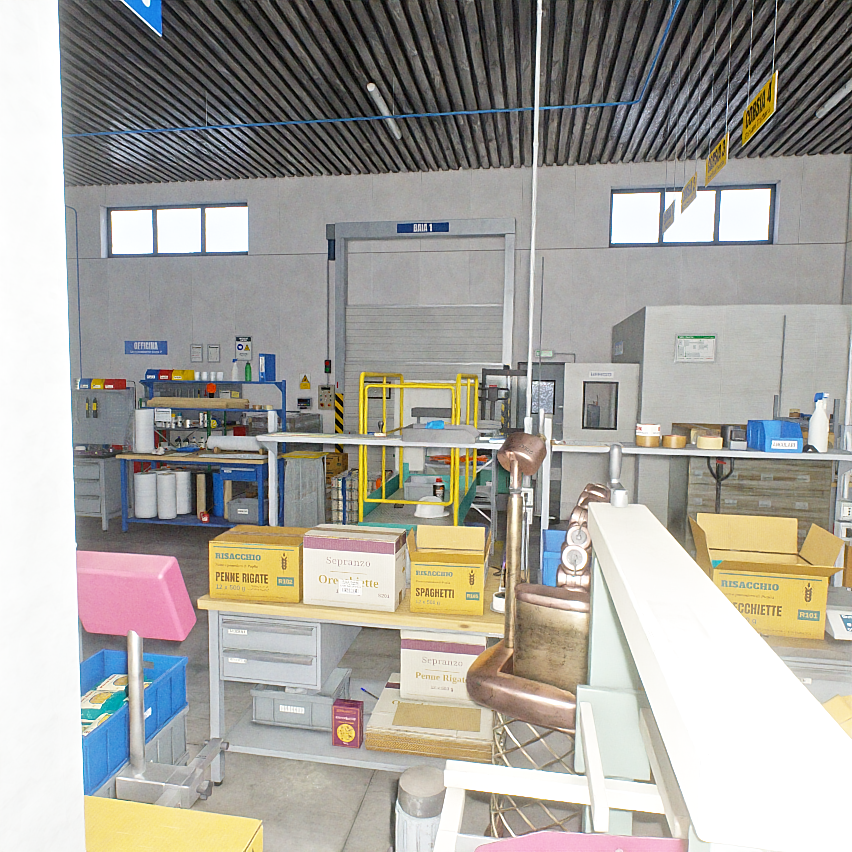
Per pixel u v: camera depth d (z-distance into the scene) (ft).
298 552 8.549
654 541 3.088
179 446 30.741
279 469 23.873
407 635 9.489
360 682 10.776
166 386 38.697
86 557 4.250
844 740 1.395
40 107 1.271
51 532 1.332
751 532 8.643
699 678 1.676
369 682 10.780
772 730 1.431
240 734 9.172
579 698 3.902
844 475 9.253
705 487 18.721
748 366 23.635
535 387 44.786
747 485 18.517
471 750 8.567
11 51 1.198
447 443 9.533
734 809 1.323
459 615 8.235
